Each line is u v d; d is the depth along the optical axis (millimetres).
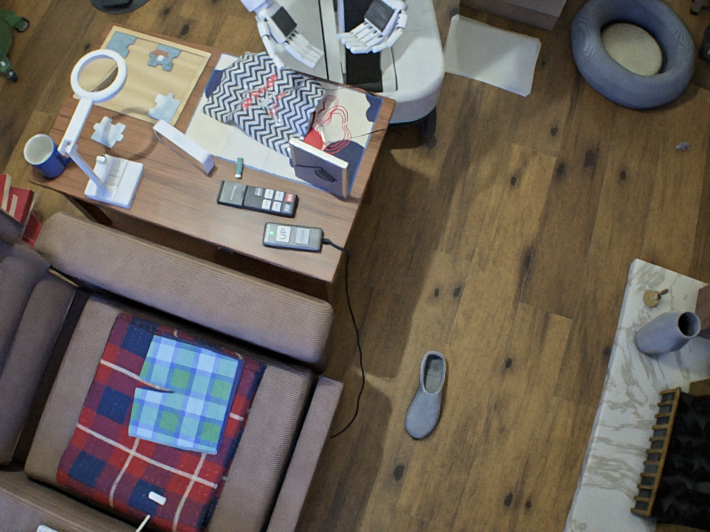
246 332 1482
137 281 1503
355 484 1969
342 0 1640
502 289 2125
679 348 1825
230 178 1562
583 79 2331
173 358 1577
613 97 2243
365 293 2124
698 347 2020
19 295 1412
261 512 1509
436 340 2083
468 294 2122
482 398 2035
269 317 1480
